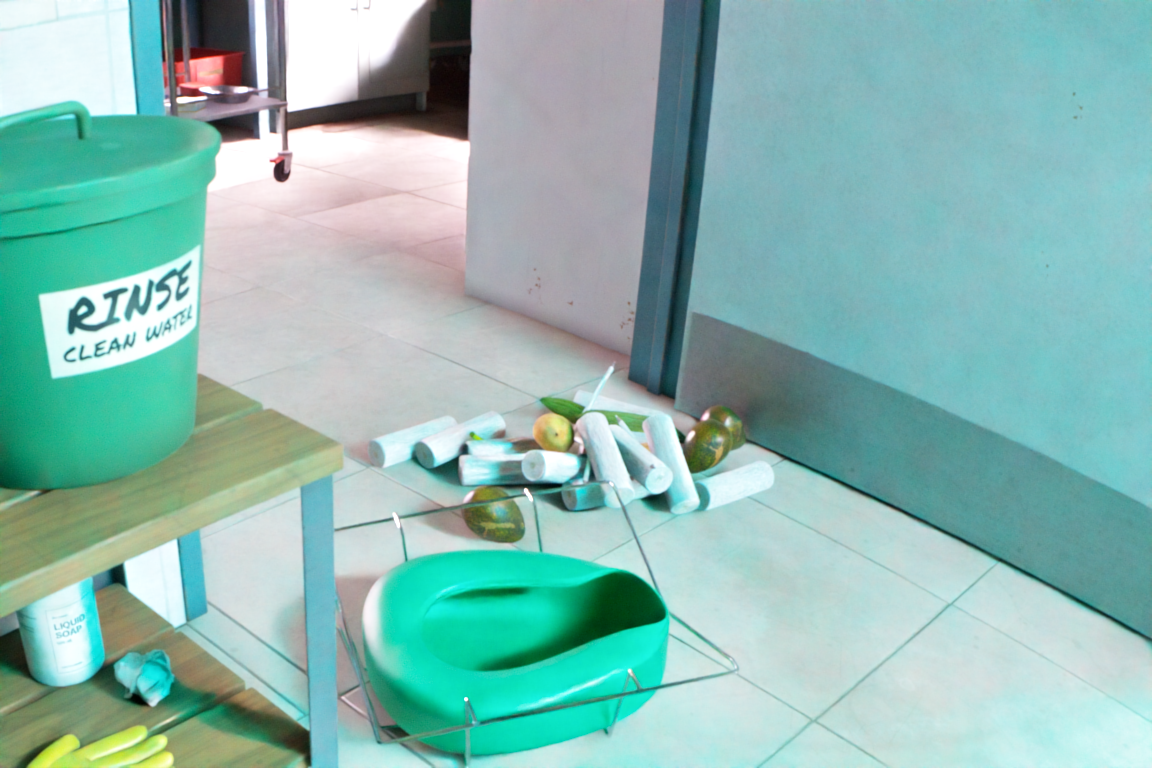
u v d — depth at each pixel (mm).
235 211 2908
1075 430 1406
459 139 3599
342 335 2201
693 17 1530
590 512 1683
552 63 1896
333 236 2710
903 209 1435
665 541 1625
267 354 2134
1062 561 1520
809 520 1680
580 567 1366
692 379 1881
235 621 1488
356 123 3807
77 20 939
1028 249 1323
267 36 3442
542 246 2155
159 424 846
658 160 1746
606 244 2034
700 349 1836
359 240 2682
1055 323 1349
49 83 962
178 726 1137
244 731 1131
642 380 2021
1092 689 1380
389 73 3777
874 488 1719
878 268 1518
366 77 3731
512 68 1969
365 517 1672
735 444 1807
